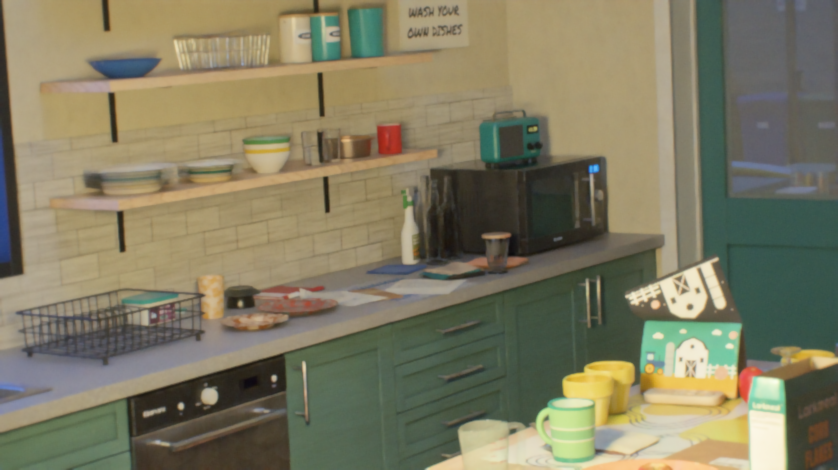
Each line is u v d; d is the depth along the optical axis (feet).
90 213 17.326
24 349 16.054
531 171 20.688
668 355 13.246
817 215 21.744
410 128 21.424
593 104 22.517
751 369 12.826
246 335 16.614
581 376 12.626
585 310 20.927
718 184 22.438
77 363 15.660
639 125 22.186
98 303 17.451
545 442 11.929
